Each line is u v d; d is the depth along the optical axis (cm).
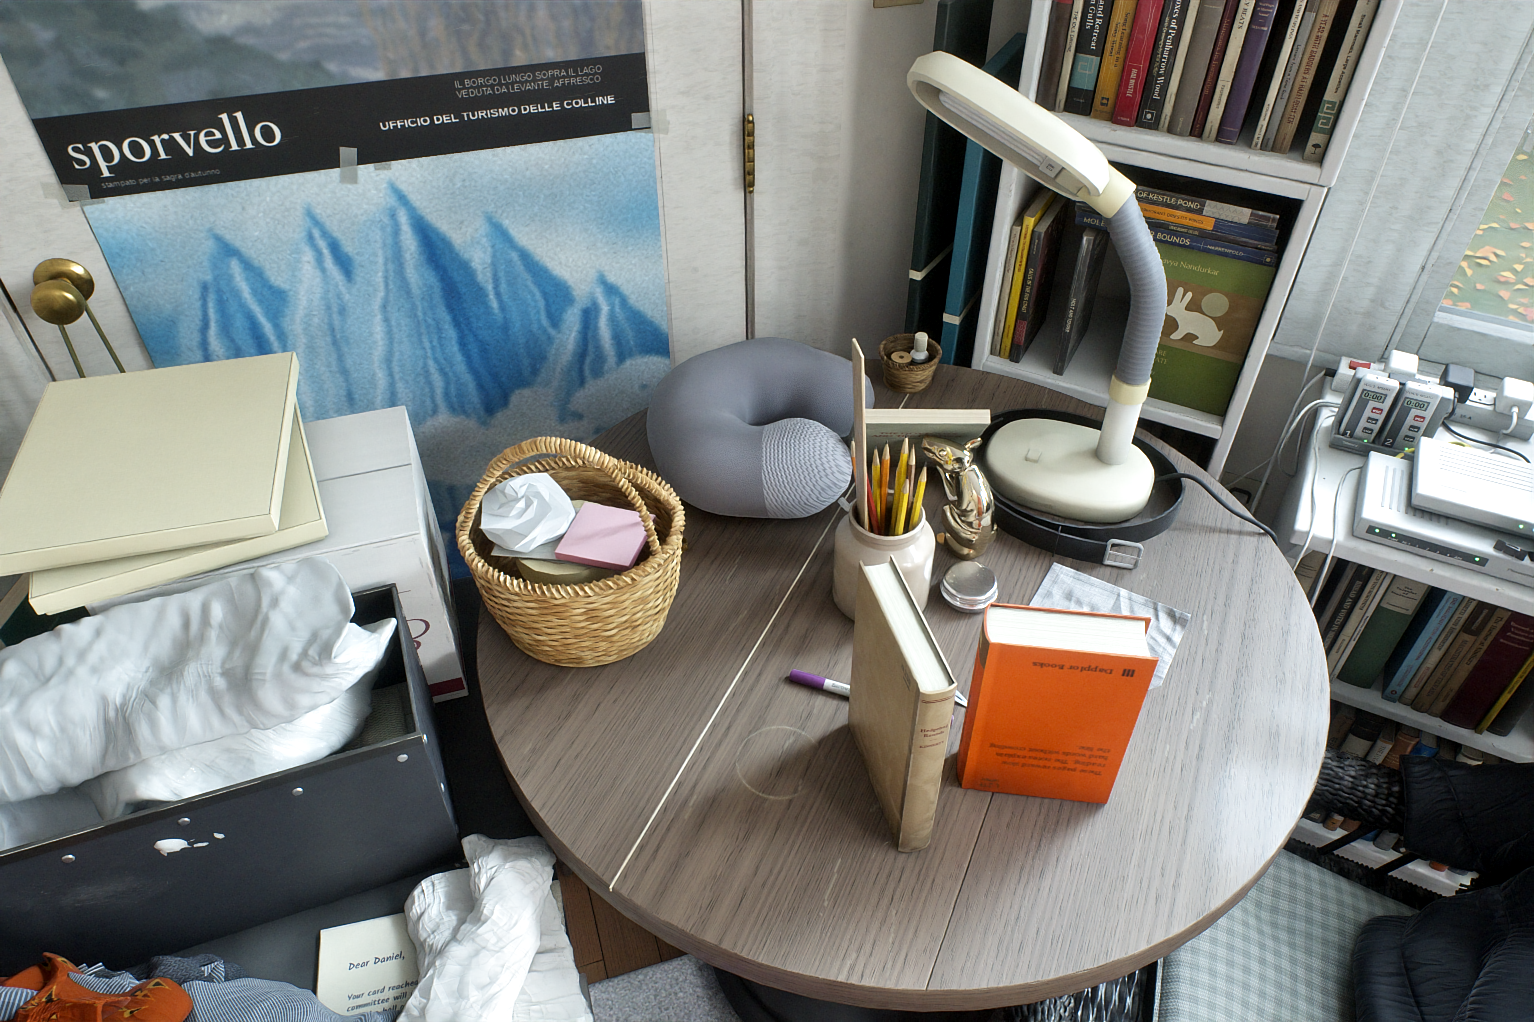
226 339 138.5
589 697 106.2
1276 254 126.7
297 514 99.1
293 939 97.0
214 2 114.4
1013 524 122.5
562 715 104.6
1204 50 116.6
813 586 117.6
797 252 155.8
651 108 137.4
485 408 157.5
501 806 107.3
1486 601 125.5
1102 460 128.1
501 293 146.6
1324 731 103.1
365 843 96.1
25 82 113.8
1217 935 127.4
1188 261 132.4
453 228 138.8
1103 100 125.0
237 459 100.9
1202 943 126.4
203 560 95.7
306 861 94.8
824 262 157.8
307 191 130.2
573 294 150.1
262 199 129.1
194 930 95.1
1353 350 154.4
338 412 150.5
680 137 140.7
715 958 88.5
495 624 113.5
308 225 132.8
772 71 137.0
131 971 94.8
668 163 142.6
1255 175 120.6
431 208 136.3
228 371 111.6
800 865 92.6
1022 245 140.9
